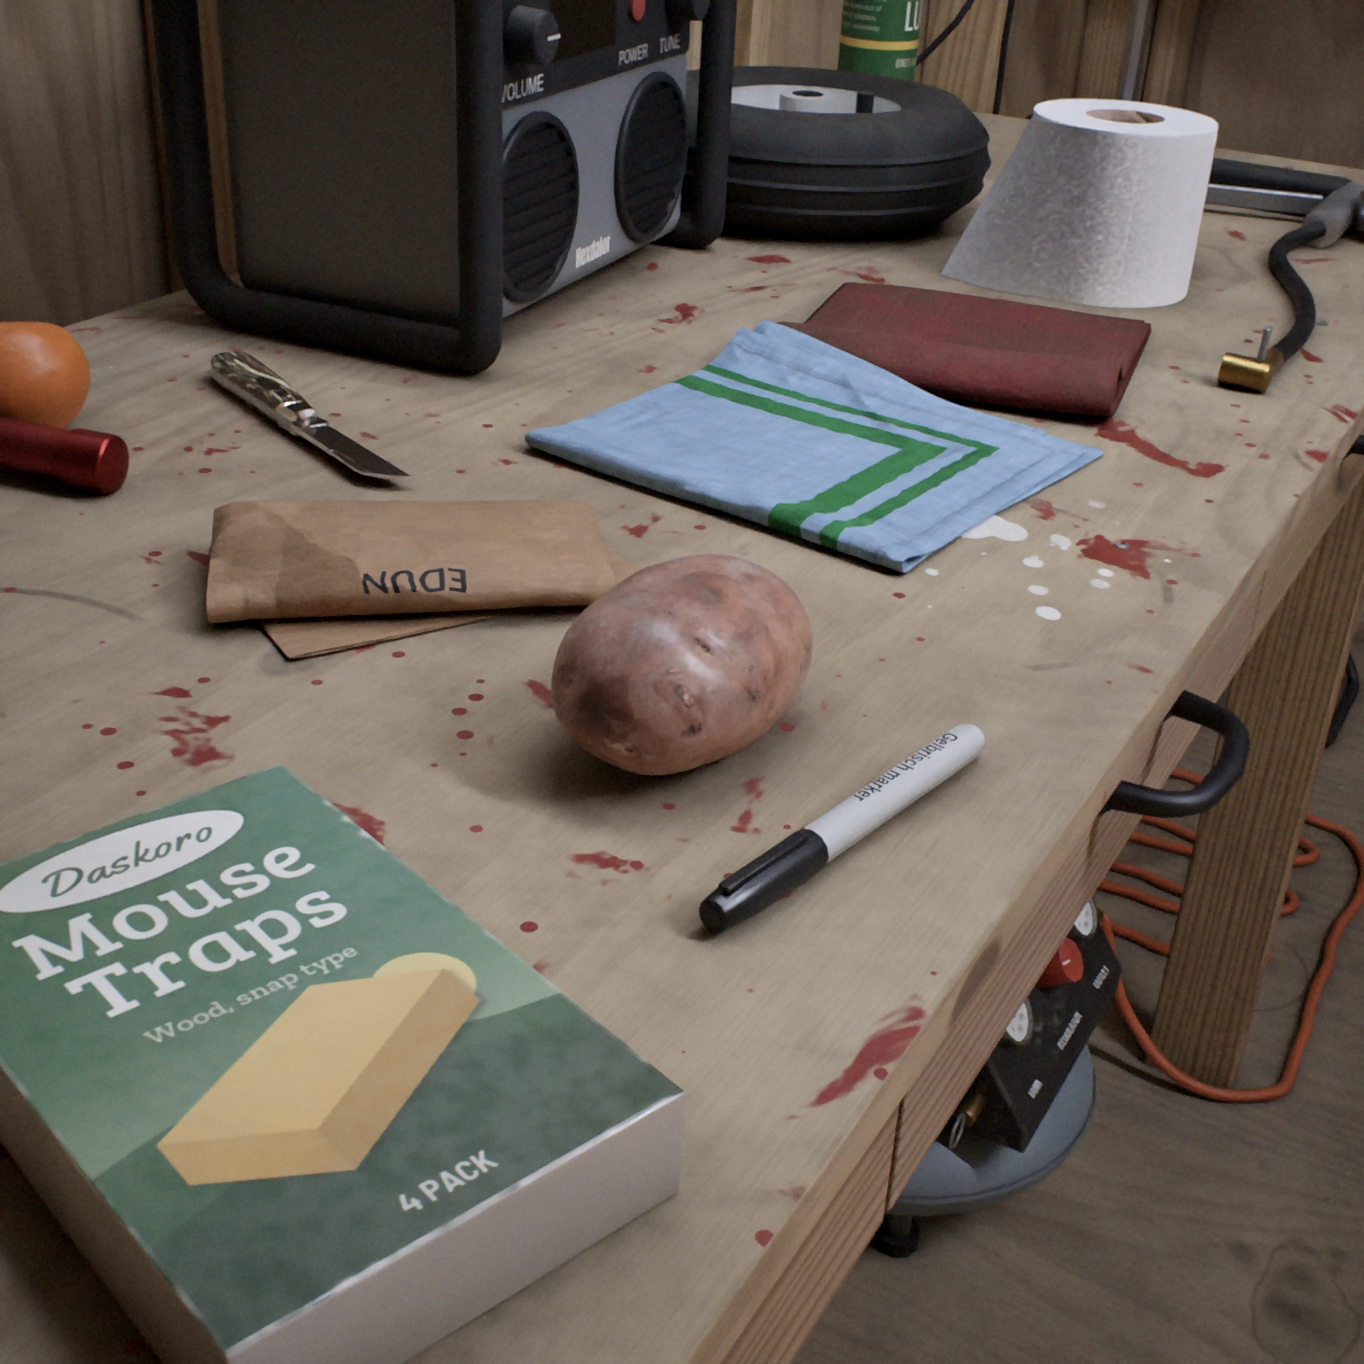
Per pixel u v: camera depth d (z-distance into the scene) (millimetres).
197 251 892
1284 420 864
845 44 1453
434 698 579
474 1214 341
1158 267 1016
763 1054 431
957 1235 1575
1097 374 841
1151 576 692
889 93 1210
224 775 531
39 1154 367
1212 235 1191
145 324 909
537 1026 390
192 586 643
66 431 708
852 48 1448
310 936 415
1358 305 1054
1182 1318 1503
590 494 738
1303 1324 1504
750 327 956
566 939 468
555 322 947
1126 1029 1840
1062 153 997
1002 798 541
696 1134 405
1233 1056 1733
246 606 604
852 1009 448
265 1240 332
